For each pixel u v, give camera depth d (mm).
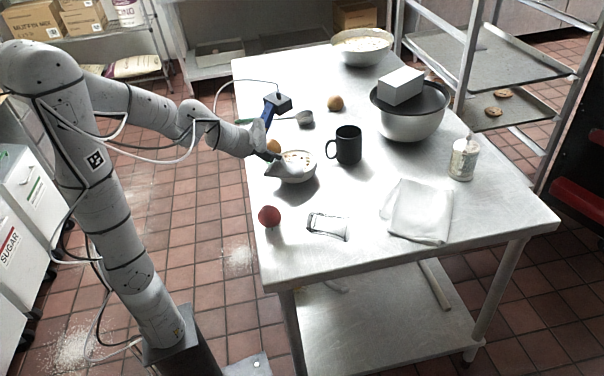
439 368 1583
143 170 2801
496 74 1616
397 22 1909
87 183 622
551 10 1599
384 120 1187
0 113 1991
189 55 3764
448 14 3408
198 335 1035
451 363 1594
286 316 1053
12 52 519
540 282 1841
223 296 1933
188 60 3670
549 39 3907
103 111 674
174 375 1024
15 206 1886
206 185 2609
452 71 1671
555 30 4059
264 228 1023
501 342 1642
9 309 1680
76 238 2332
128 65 3559
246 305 1883
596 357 1565
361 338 1458
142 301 851
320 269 908
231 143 903
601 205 1790
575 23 1475
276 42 3659
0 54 528
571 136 1793
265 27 3942
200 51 3578
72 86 554
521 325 1691
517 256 1084
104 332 1840
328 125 1377
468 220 984
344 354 1418
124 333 1825
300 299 1608
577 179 1847
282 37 3745
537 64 1653
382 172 1156
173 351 968
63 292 2036
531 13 3566
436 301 1548
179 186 2626
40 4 3174
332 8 3740
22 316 1753
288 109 976
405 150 1228
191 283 2010
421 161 1179
